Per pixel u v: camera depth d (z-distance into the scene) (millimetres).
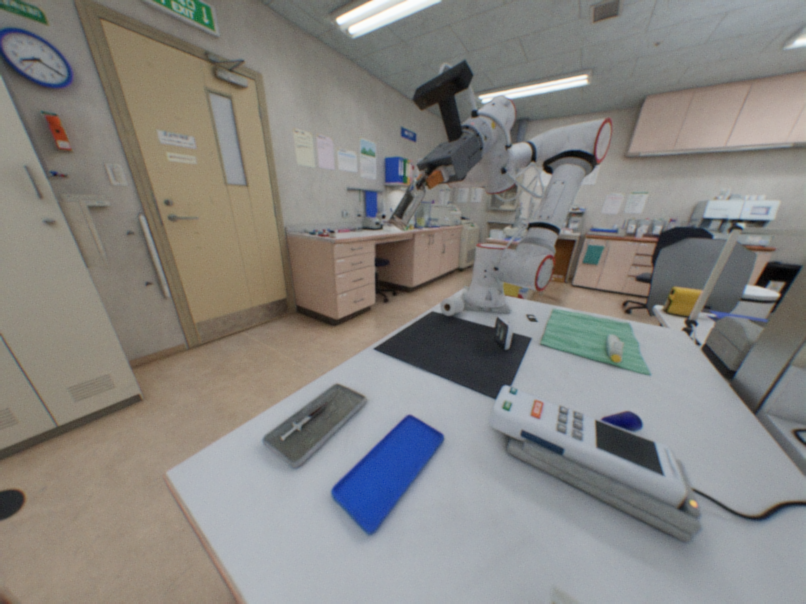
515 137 4477
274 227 2400
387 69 2818
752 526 311
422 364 598
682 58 2464
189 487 332
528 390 530
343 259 2328
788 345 477
